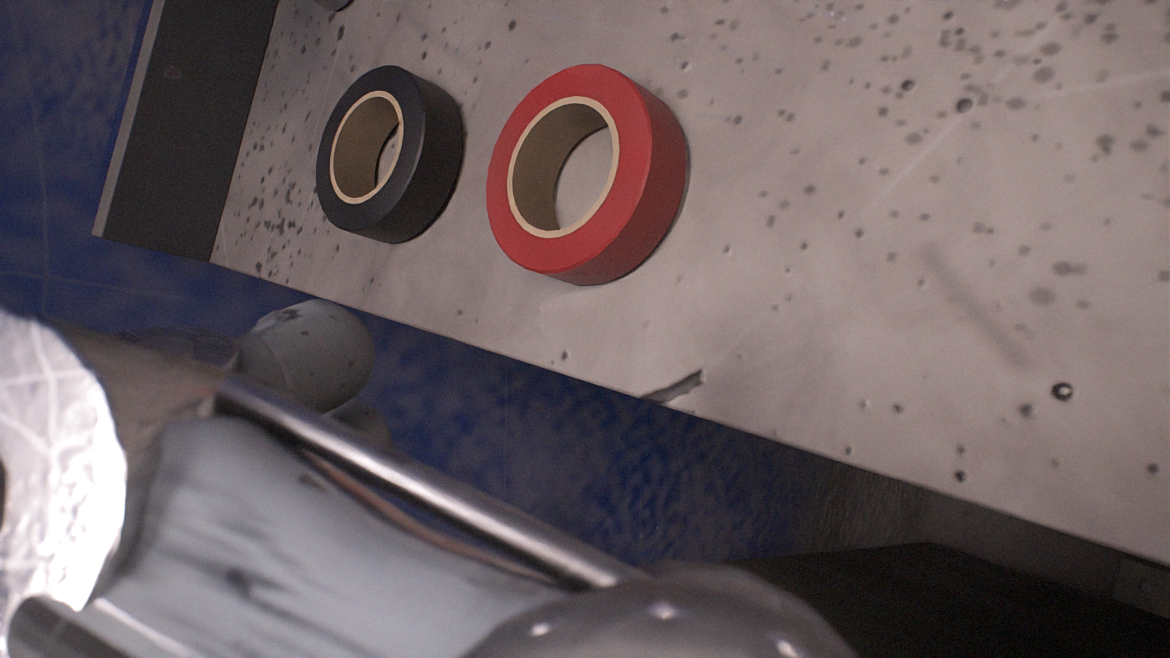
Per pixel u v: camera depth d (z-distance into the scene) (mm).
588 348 259
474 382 597
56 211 386
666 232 249
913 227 204
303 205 374
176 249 404
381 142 340
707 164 244
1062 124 187
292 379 105
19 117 369
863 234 211
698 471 849
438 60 331
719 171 241
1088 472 173
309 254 364
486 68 312
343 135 328
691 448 831
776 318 222
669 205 241
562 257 244
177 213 402
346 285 344
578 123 266
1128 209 177
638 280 252
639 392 245
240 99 414
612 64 274
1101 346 175
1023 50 195
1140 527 166
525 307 279
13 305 380
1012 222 190
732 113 241
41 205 381
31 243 381
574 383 680
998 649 560
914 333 199
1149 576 877
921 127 207
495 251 293
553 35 293
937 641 539
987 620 637
